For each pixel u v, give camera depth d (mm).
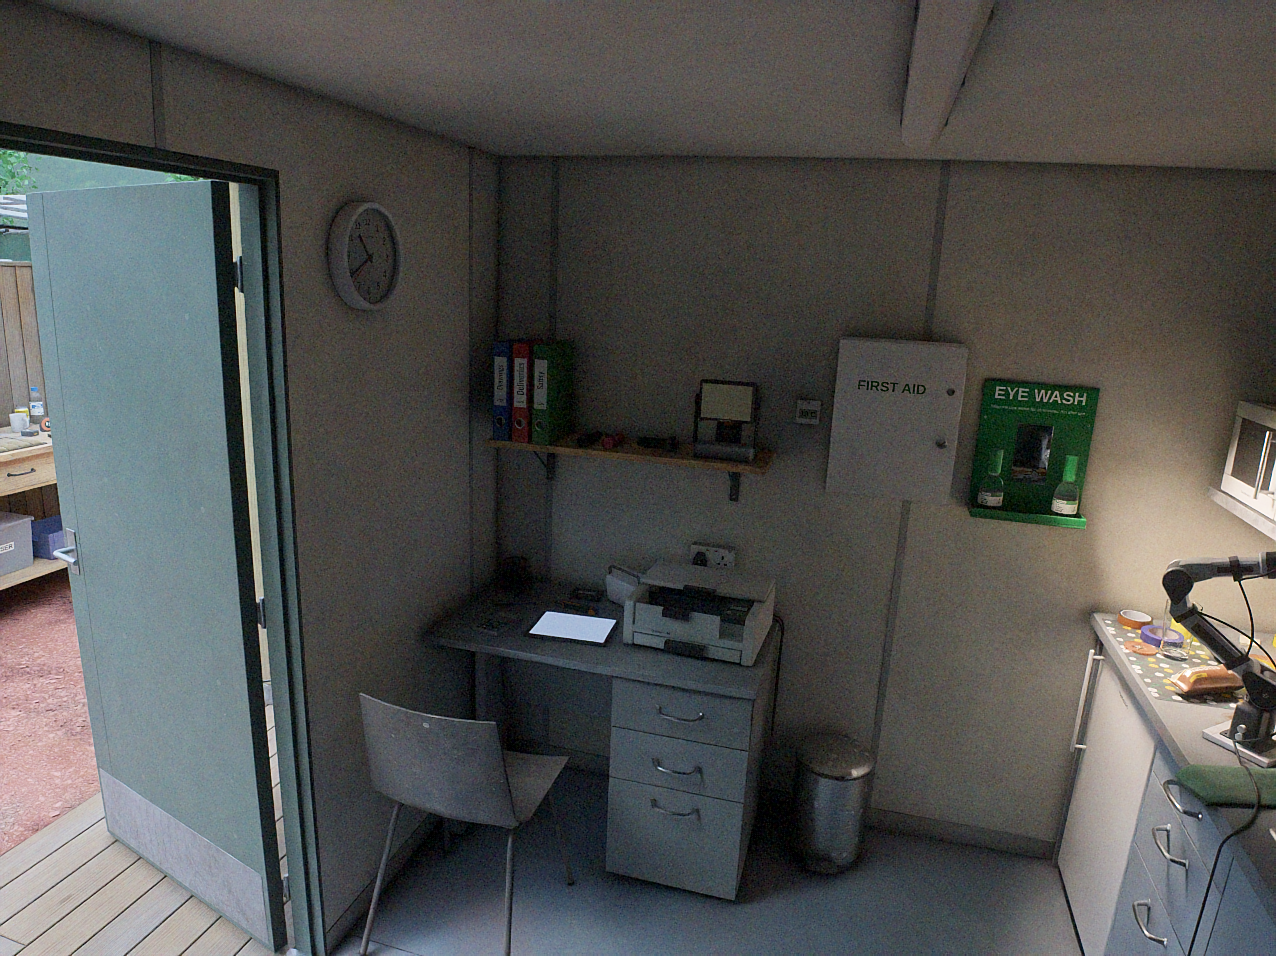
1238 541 2336
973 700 2655
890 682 2719
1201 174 2166
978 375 2438
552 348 2545
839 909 2455
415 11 1195
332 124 1866
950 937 2354
